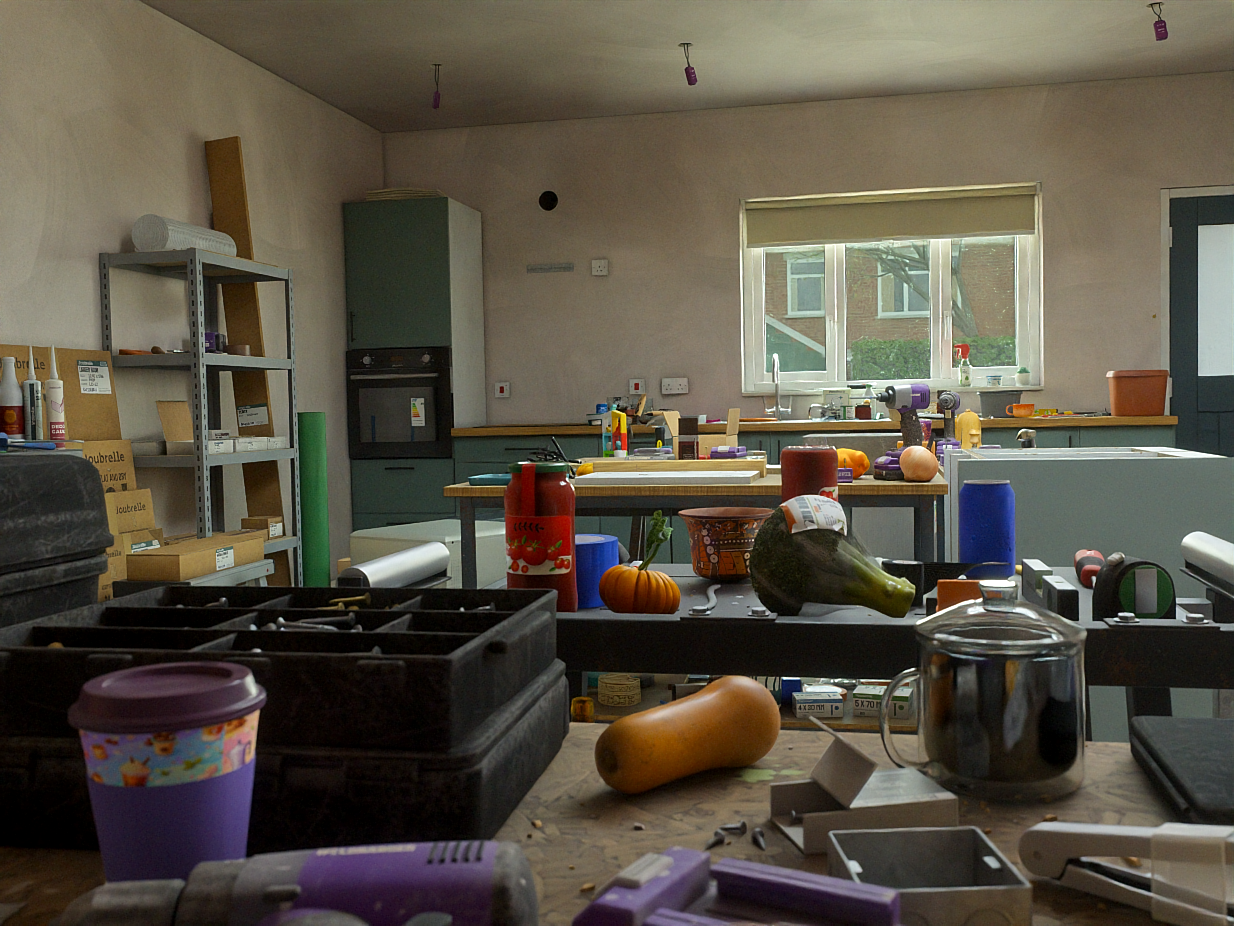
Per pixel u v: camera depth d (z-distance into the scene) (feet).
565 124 22.284
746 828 2.172
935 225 21.150
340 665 2.029
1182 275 20.228
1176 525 8.424
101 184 14.654
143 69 15.522
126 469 14.424
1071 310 20.560
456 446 21.026
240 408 16.984
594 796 2.391
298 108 19.688
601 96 20.662
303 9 15.910
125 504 13.987
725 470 9.816
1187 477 8.414
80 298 14.245
